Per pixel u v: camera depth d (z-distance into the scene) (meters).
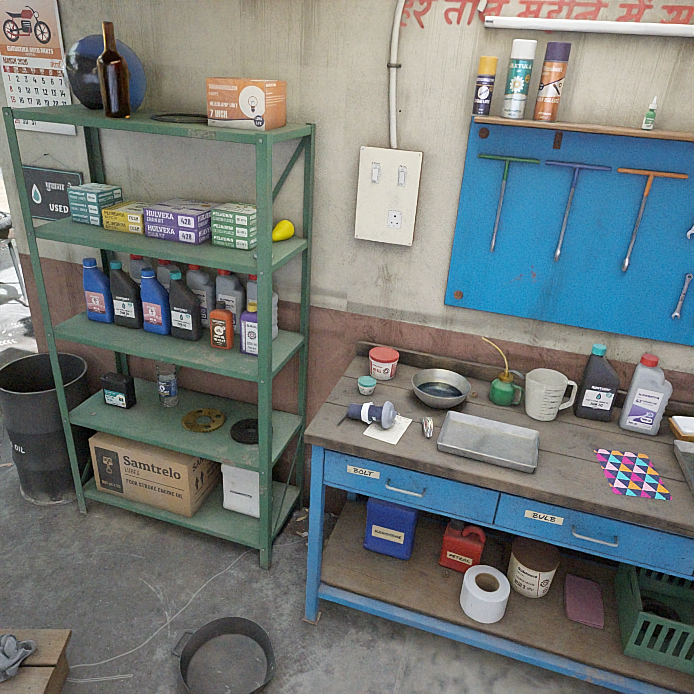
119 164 2.177
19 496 2.570
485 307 1.949
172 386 2.350
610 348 1.895
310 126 1.850
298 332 2.241
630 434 1.799
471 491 1.635
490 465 1.616
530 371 2.014
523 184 1.752
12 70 2.141
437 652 2.006
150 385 2.534
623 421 1.814
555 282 1.844
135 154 2.138
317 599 2.046
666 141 1.593
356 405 1.762
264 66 1.862
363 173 1.856
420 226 1.921
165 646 1.966
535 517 1.604
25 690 1.609
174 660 1.923
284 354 2.055
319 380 2.305
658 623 1.743
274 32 1.809
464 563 2.074
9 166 2.338
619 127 1.586
